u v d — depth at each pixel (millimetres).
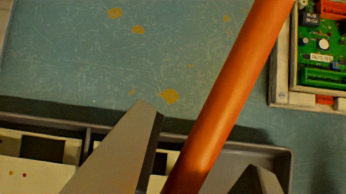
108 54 387
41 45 381
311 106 385
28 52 378
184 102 387
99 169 58
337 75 385
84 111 375
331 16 393
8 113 337
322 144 396
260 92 398
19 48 378
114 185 56
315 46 393
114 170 60
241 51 81
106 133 364
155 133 81
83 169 56
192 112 387
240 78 81
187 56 396
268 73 403
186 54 396
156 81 388
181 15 403
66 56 382
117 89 382
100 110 377
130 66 387
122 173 60
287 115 397
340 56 394
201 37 401
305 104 384
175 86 389
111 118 377
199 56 397
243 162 380
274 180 91
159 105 384
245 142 357
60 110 372
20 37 380
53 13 388
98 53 386
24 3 386
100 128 346
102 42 388
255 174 90
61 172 317
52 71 378
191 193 85
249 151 380
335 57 393
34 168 315
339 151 397
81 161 363
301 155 392
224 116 82
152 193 323
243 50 81
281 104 387
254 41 80
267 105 397
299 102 383
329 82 376
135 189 58
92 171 57
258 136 390
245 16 411
